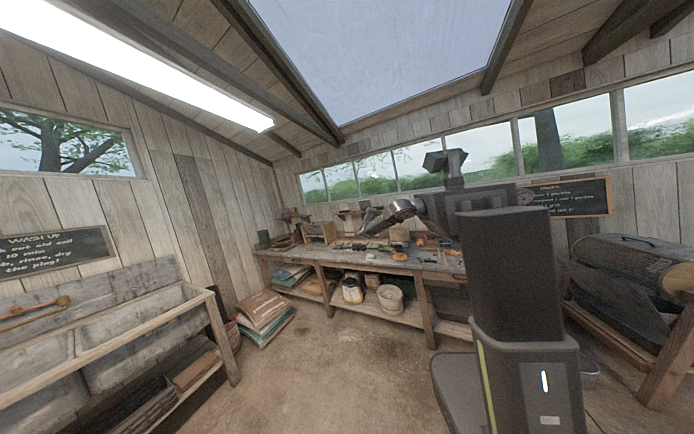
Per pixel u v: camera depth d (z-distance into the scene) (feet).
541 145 10.176
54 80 2.905
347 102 4.155
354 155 5.309
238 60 3.123
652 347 2.145
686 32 2.420
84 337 2.483
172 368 3.015
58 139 11.795
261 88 2.616
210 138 5.135
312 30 2.731
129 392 2.678
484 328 1.424
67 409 1.753
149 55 1.322
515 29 2.459
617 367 2.585
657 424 1.979
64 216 2.766
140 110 3.825
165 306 3.321
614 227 3.068
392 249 3.971
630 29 2.276
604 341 2.551
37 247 2.508
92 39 1.116
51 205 2.683
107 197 3.192
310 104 4.088
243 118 2.361
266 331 3.906
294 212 6.569
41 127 10.223
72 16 1.022
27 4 0.924
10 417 1.521
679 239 2.764
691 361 1.879
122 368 2.097
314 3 2.418
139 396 2.457
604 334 2.559
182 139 4.466
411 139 4.428
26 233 2.456
